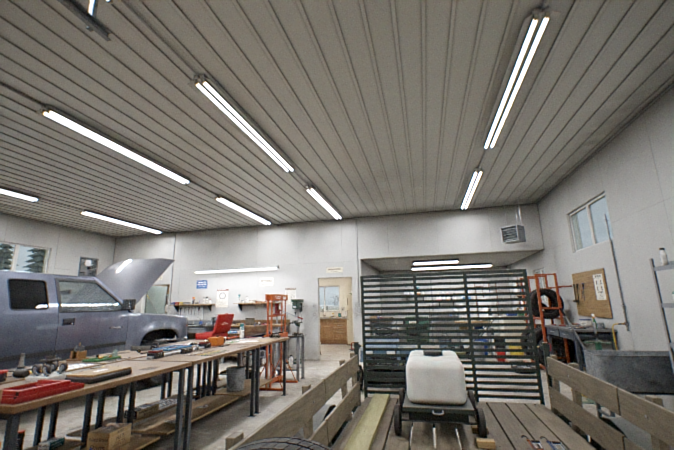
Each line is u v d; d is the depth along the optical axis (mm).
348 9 2716
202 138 4735
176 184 6475
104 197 7132
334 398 5151
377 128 4571
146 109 4017
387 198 7630
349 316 11884
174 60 3232
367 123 4403
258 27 2871
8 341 4060
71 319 4802
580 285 6185
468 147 5195
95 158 5243
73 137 4629
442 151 5313
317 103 3973
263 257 9659
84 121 4242
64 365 2624
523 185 6969
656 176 4100
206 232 10261
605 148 5147
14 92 3588
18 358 4145
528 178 6575
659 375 3608
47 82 3475
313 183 6585
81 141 4744
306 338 8910
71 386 2201
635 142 4441
